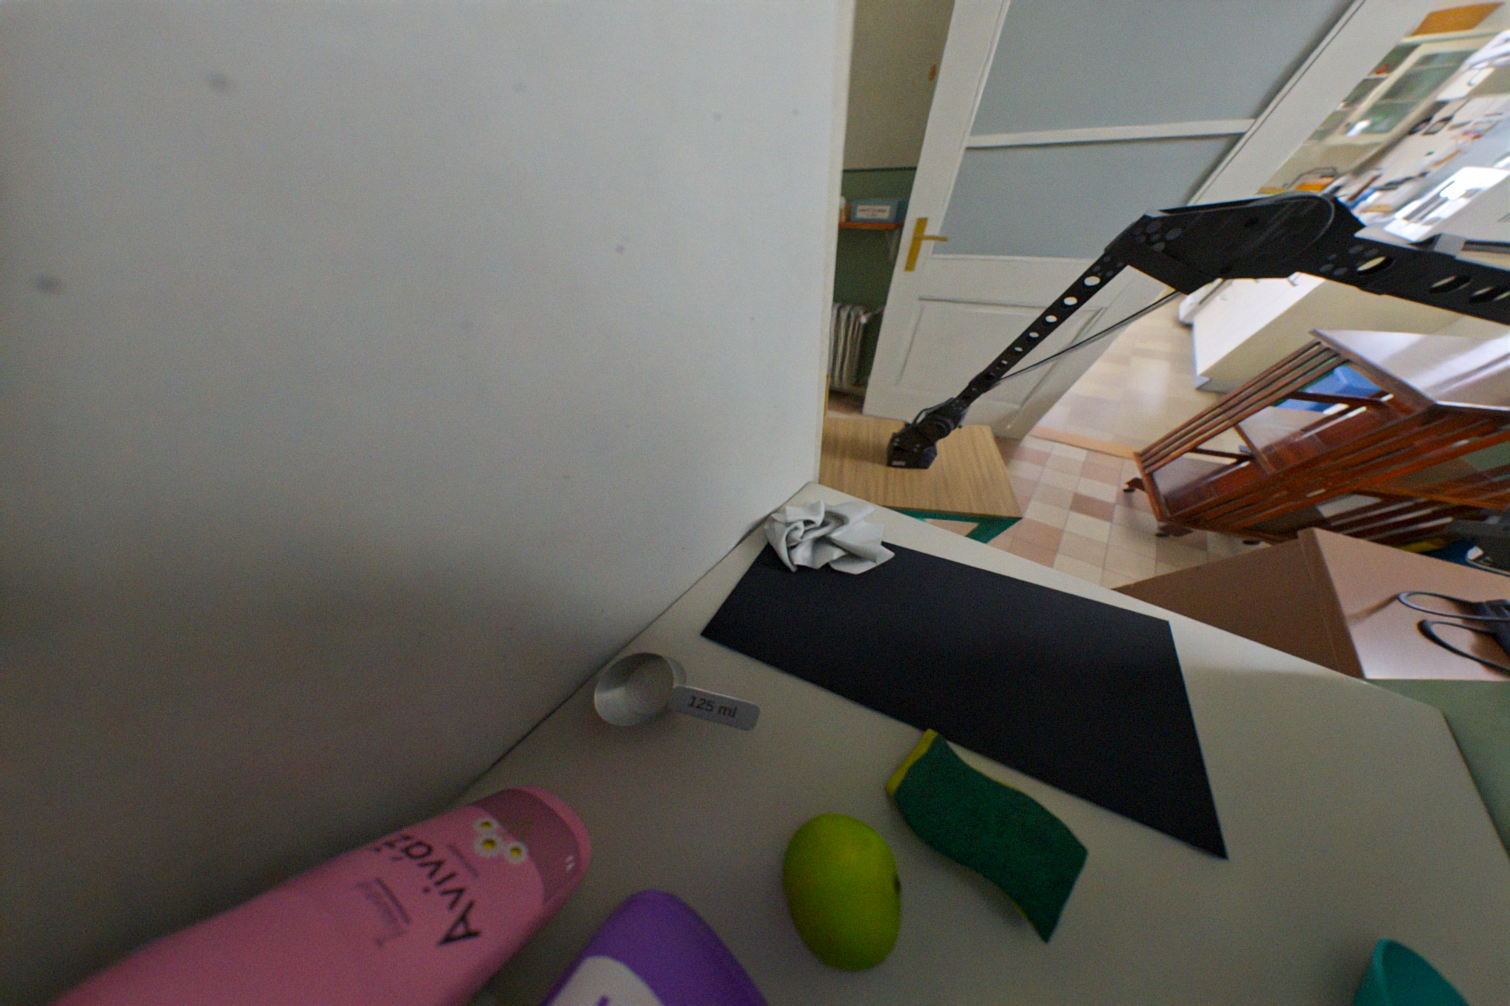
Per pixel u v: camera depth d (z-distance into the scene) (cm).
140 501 8.2
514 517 16.2
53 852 10.4
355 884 14.1
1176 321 302.0
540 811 22.3
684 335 17.9
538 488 16.3
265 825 15.1
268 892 13.3
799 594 35.5
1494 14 237.6
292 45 6.7
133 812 11.4
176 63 6.1
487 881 16.6
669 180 13.2
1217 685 28.6
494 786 25.4
